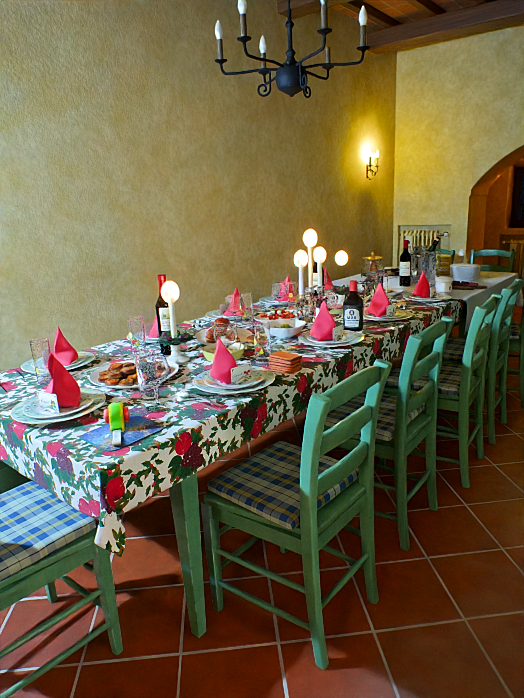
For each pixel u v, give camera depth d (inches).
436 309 102.93
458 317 113.67
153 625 65.14
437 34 170.52
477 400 100.10
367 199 202.48
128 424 54.15
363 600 67.77
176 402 60.06
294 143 161.14
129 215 117.63
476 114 190.79
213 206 137.91
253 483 61.63
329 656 59.43
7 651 49.97
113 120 110.68
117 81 109.95
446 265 147.02
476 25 162.36
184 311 135.35
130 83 112.51
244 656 59.98
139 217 119.87
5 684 57.25
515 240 256.78
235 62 136.21
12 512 57.71
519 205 260.14
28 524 55.28
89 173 108.21
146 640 62.84
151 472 49.22
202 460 54.66
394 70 204.64
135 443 49.92
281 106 153.61
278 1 145.01
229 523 60.93
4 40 90.90
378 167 205.72
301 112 161.59
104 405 60.14
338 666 58.04
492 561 73.64
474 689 54.22
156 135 120.07
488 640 60.32
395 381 94.71
